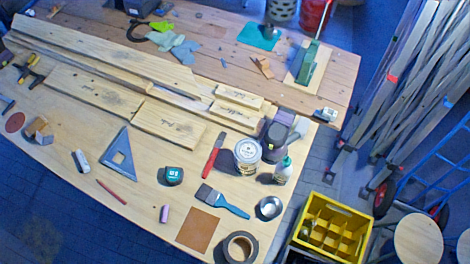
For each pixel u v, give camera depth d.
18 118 1.290
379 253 1.716
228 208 1.065
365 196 1.907
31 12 1.754
